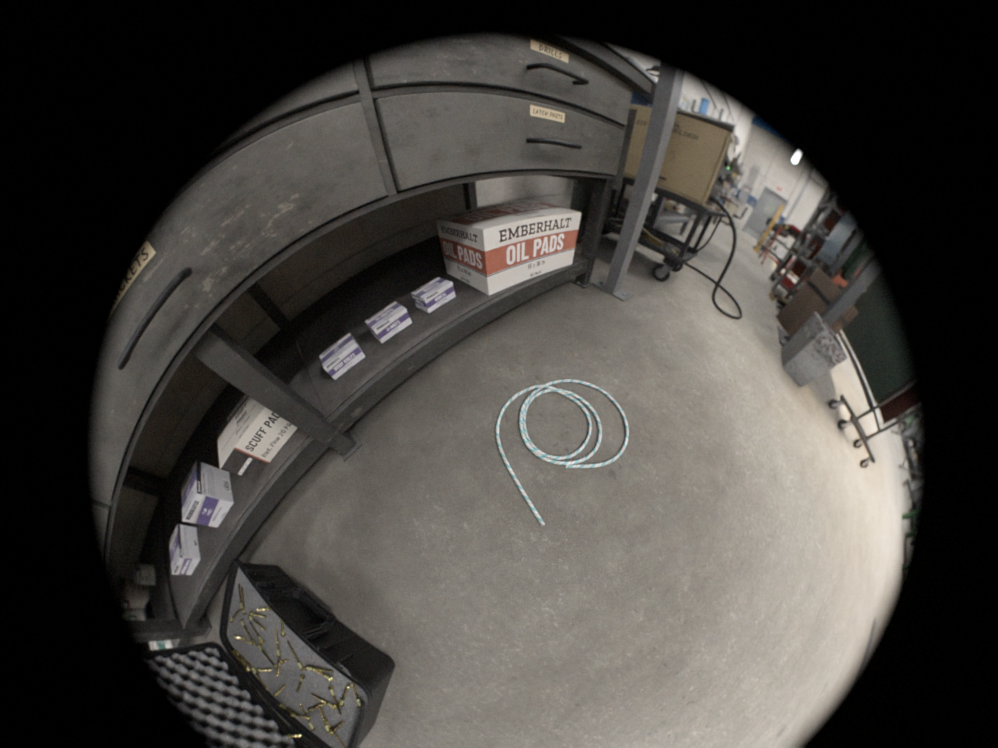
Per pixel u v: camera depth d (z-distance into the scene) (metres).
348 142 0.088
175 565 0.209
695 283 0.913
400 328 0.531
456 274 0.614
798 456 0.498
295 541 0.456
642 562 0.432
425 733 0.282
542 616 0.402
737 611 0.350
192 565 0.267
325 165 0.097
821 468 0.468
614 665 0.347
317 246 0.540
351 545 0.459
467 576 0.438
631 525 0.465
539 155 0.234
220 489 0.337
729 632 0.332
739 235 2.611
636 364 0.637
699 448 0.527
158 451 0.334
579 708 0.309
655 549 0.440
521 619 0.401
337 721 0.197
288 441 0.424
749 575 0.382
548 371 0.625
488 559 0.451
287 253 0.156
